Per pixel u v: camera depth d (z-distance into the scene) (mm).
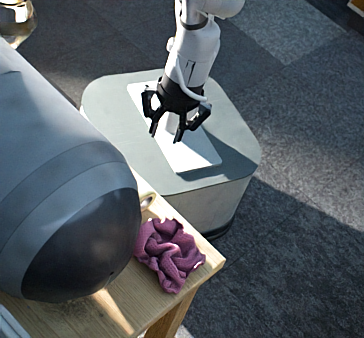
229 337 1909
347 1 3453
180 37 1168
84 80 2481
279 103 2712
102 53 2617
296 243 2222
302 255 2194
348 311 2090
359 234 2331
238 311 1977
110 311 1254
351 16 3260
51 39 2589
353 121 2767
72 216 1051
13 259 1043
